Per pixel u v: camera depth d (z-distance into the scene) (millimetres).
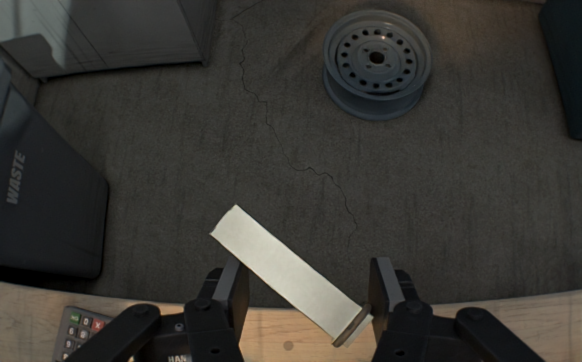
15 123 898
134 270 1468
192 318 122
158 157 1590
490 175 1502
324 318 150
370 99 1436
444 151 1539
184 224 1510
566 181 1476
